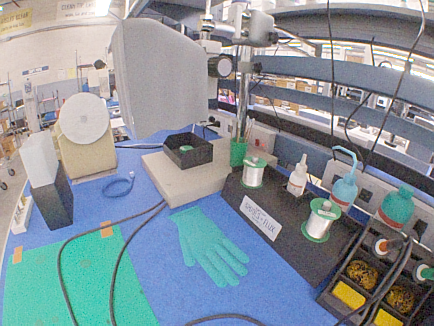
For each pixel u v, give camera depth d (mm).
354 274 235
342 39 692
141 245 336
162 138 885
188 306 238
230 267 310
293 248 313
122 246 324
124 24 229
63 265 251
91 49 4054
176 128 354
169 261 311
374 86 356
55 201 306
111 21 3989
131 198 466
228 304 245
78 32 3603
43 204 289
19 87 3076
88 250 297
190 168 544
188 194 452
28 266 215
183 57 308
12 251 225
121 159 663
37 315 144
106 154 547
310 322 207
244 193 435
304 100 651
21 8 2113
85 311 190
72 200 410
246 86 579
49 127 3909
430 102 246
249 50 524
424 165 502
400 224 259
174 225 397
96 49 4143
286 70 557
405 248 198
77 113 424
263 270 304
